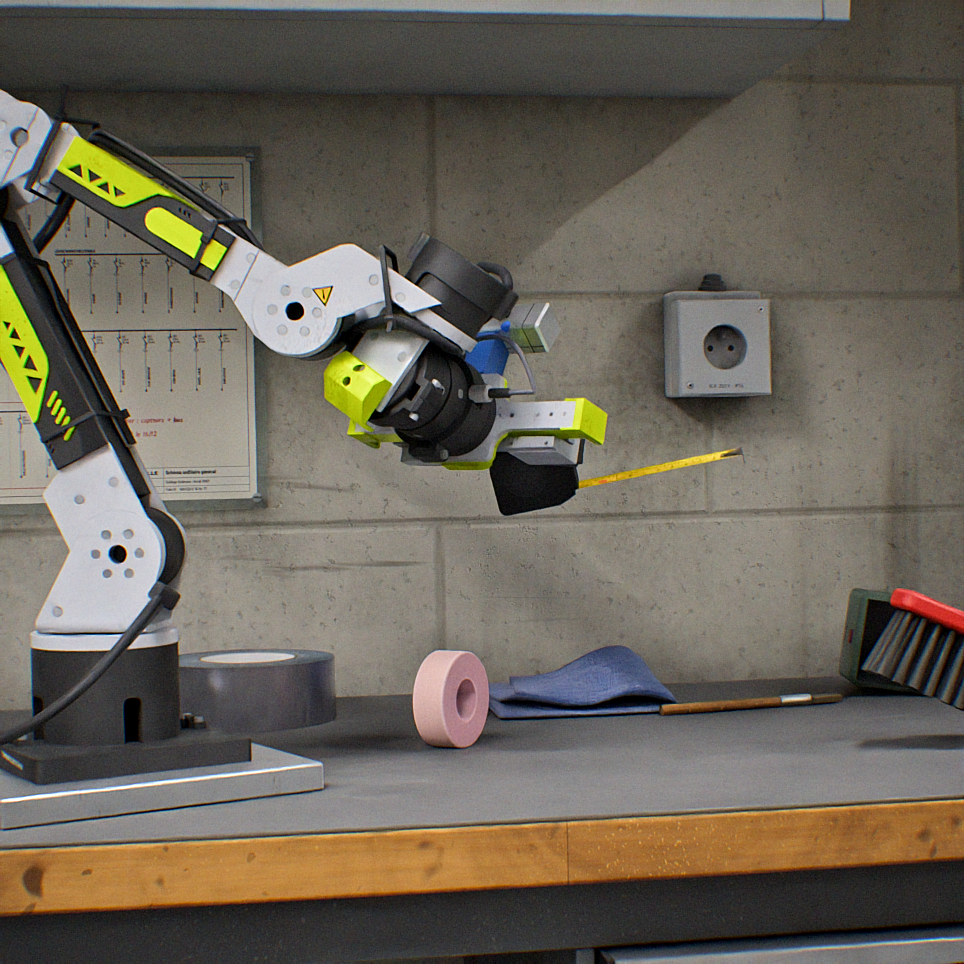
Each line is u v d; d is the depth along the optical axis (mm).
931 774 1162
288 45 1414
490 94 1625
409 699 1582
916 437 1699
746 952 1104
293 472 1609
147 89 1568
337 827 1037
